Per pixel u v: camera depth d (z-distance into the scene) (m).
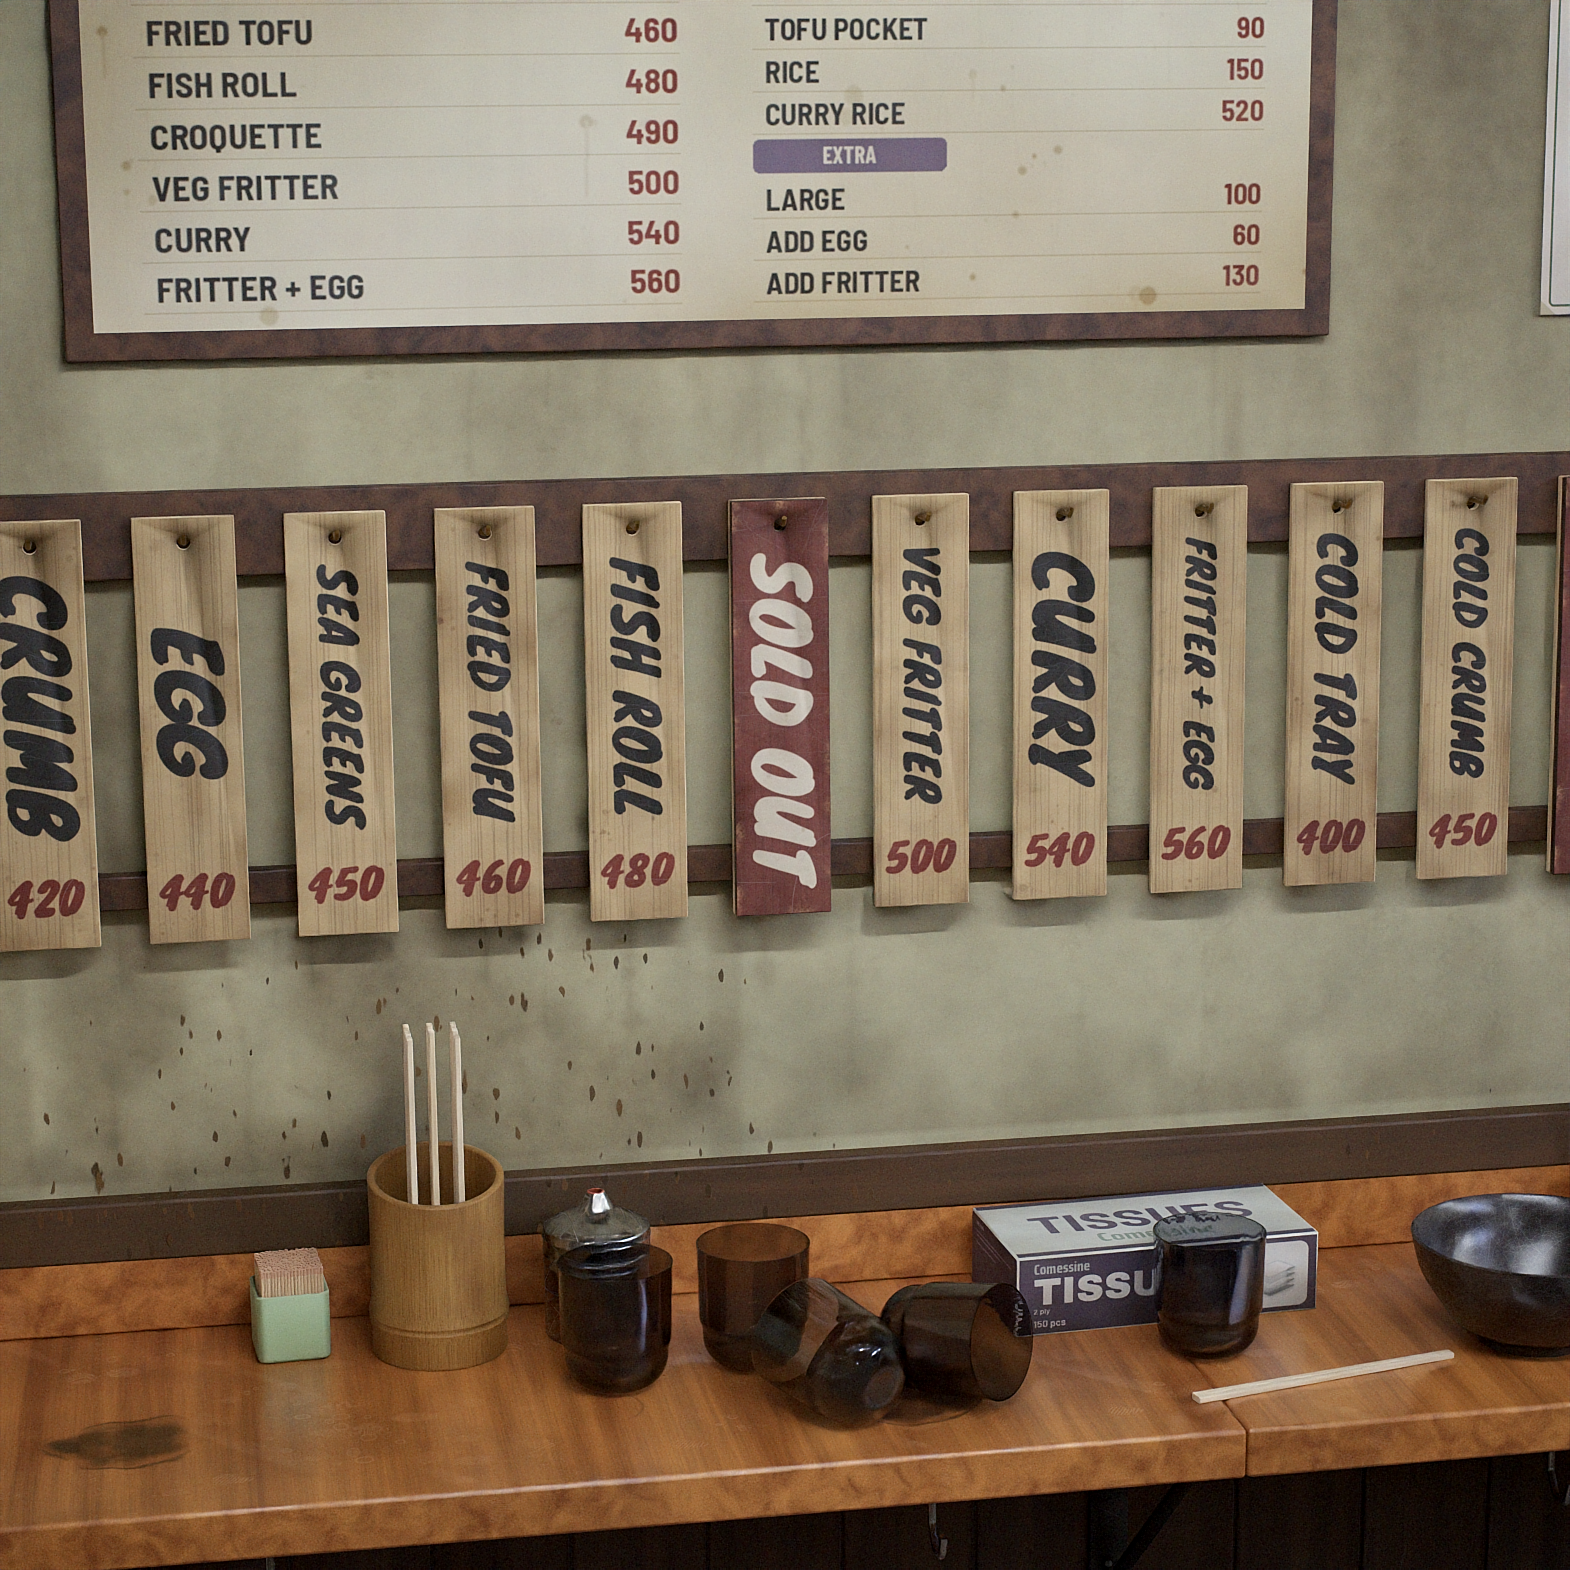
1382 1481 2.703
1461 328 2.515
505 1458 2.253
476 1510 2.205
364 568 2.381
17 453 2.347
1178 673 2.502
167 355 2.337
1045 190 2.423
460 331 2.370
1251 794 2.562
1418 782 2.557
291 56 2.310
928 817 2.488
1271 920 2.586
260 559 2.375
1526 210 2.505
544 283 2.373
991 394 2.462
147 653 2.364
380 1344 2.418
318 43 2.312
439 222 2.351
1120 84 2.417
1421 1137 2.626
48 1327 2.463
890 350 2.442
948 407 2.458
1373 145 2.474
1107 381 2.475
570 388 2.406
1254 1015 2.600
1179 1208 2.548
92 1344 2.454
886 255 2.412
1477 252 2.505
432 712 2.437
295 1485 2.212
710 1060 2.529
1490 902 2.616
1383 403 2.517
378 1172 2.429
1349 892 2.593
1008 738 2.518
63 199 2.303
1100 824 2.512
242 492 2.363
